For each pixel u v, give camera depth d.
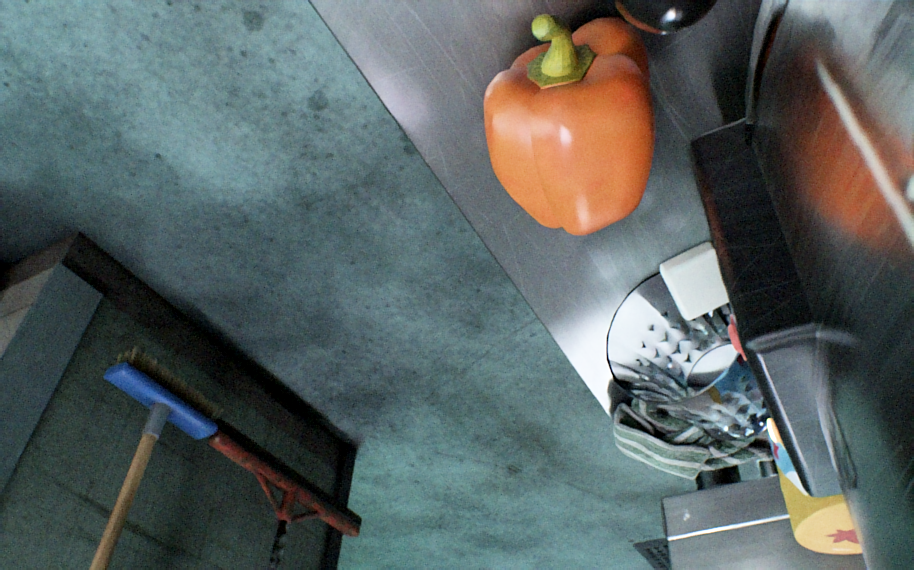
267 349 1.844
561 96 0.295
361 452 2.206
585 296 0.471
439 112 0.373
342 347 1.828
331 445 2.108
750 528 0.593
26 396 1.335
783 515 0.587
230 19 1.195
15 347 1.345
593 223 0.332
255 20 1.195
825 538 0.454
